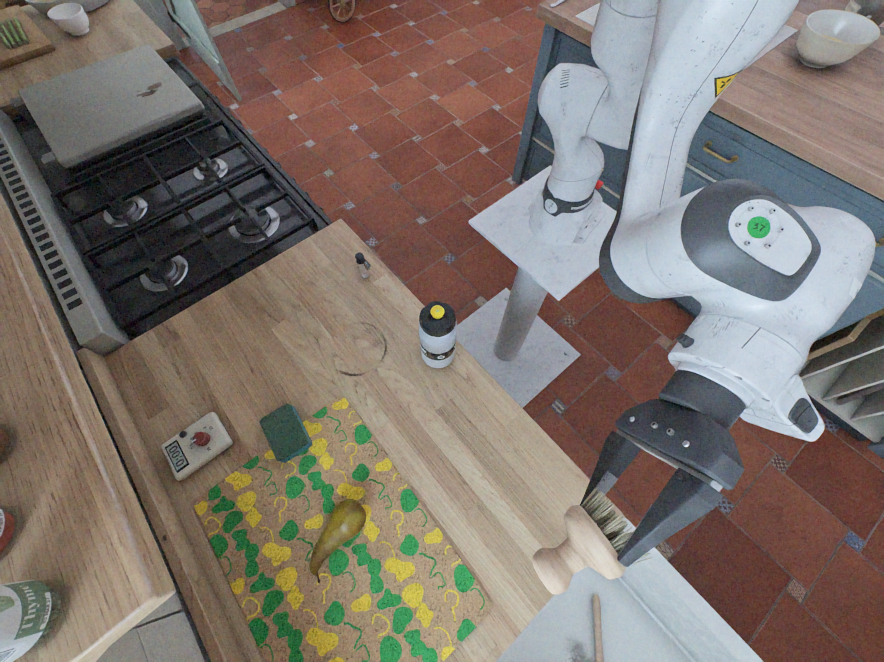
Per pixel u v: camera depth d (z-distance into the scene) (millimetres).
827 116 1153
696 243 314
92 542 282
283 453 709
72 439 316
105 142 1113
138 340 859
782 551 1442
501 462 730
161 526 645
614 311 1913
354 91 2760
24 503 295
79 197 1118
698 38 342
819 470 1567
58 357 352
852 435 1623
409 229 2173
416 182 2341
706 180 1416
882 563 1423
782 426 345
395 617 622
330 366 824
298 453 731
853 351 1433
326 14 3241
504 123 2579
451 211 2230
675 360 379
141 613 270
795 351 317
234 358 836
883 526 1476
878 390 1559
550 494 704
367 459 733
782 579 1403
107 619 262
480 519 687
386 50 2990
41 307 383
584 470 1577
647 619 831
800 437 341
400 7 3277
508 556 661
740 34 334
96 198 1116
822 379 1621
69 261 901
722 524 1483
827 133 1119
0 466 308
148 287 970
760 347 318
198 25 2382
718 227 304
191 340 857
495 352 1790
